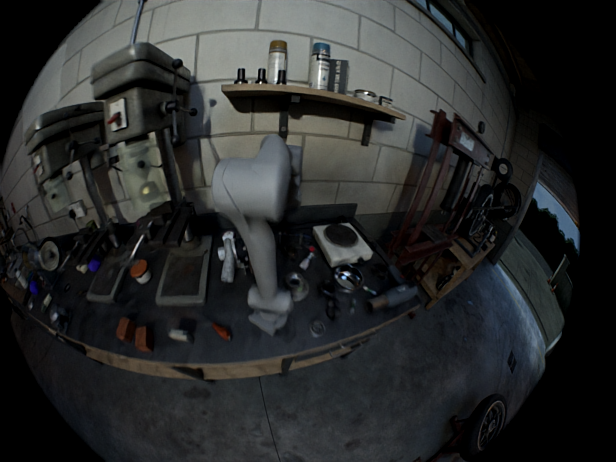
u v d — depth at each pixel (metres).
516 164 1.087
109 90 0.140
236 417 0.692
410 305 0.534
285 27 0.375
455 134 0.426
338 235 0.745
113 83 0.134
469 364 0.739
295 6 0.305
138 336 0.334
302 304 0.551
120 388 0.552
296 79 0.532
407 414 0.608
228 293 0.562
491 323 0.989
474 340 0.926
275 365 0.879
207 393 0.798
